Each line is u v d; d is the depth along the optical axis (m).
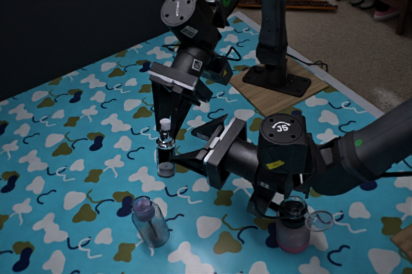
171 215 0.833
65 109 1.158
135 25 1.303
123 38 1.311
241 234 0.775
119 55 1.322
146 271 0.752
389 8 2.590
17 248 0.838
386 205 0.768
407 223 0.734
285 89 1.031
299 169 0.515
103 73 1.261
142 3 1.267
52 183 0.955
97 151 1.009
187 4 0.576
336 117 0.956
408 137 0.447
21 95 1.248
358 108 0.966
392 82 2.199
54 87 1.250
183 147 0.969
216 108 1.052
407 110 0.453
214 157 0.562
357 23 2.667
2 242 0.855
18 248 0.837
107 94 1.177
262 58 0.976
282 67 1.000
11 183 0.978
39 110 1.176
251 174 0.560
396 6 2.422
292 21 2.818
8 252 0.834
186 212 0.832
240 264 0.731
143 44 1.347
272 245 0.747
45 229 0.861
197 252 0.763
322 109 0.984
